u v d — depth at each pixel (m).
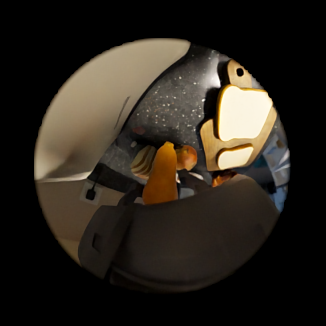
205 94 0.057
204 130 0.107
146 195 0.085
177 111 0.102
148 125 0.147
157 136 0.176
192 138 0.152
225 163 0.151
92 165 0.081
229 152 0.112
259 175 0.931
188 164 0.173
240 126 0.054
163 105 0.096
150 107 0.103
